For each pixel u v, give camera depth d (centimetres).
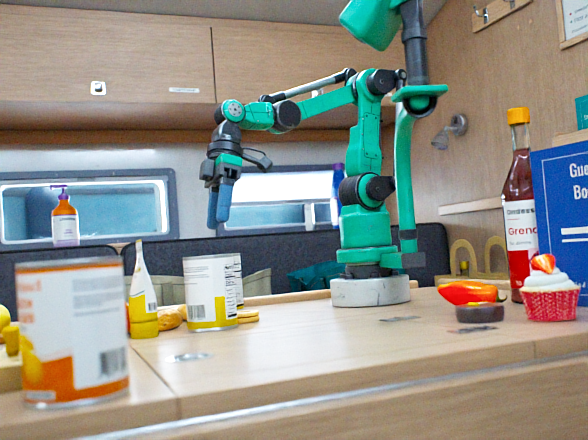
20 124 203.5
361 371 56.3
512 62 184.6
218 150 98.0
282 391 53.4
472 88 202.5
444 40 215.1
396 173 100.1
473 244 206.5
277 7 199.4
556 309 74.0
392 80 115.7
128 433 48.4
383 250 110.1
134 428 48.8
